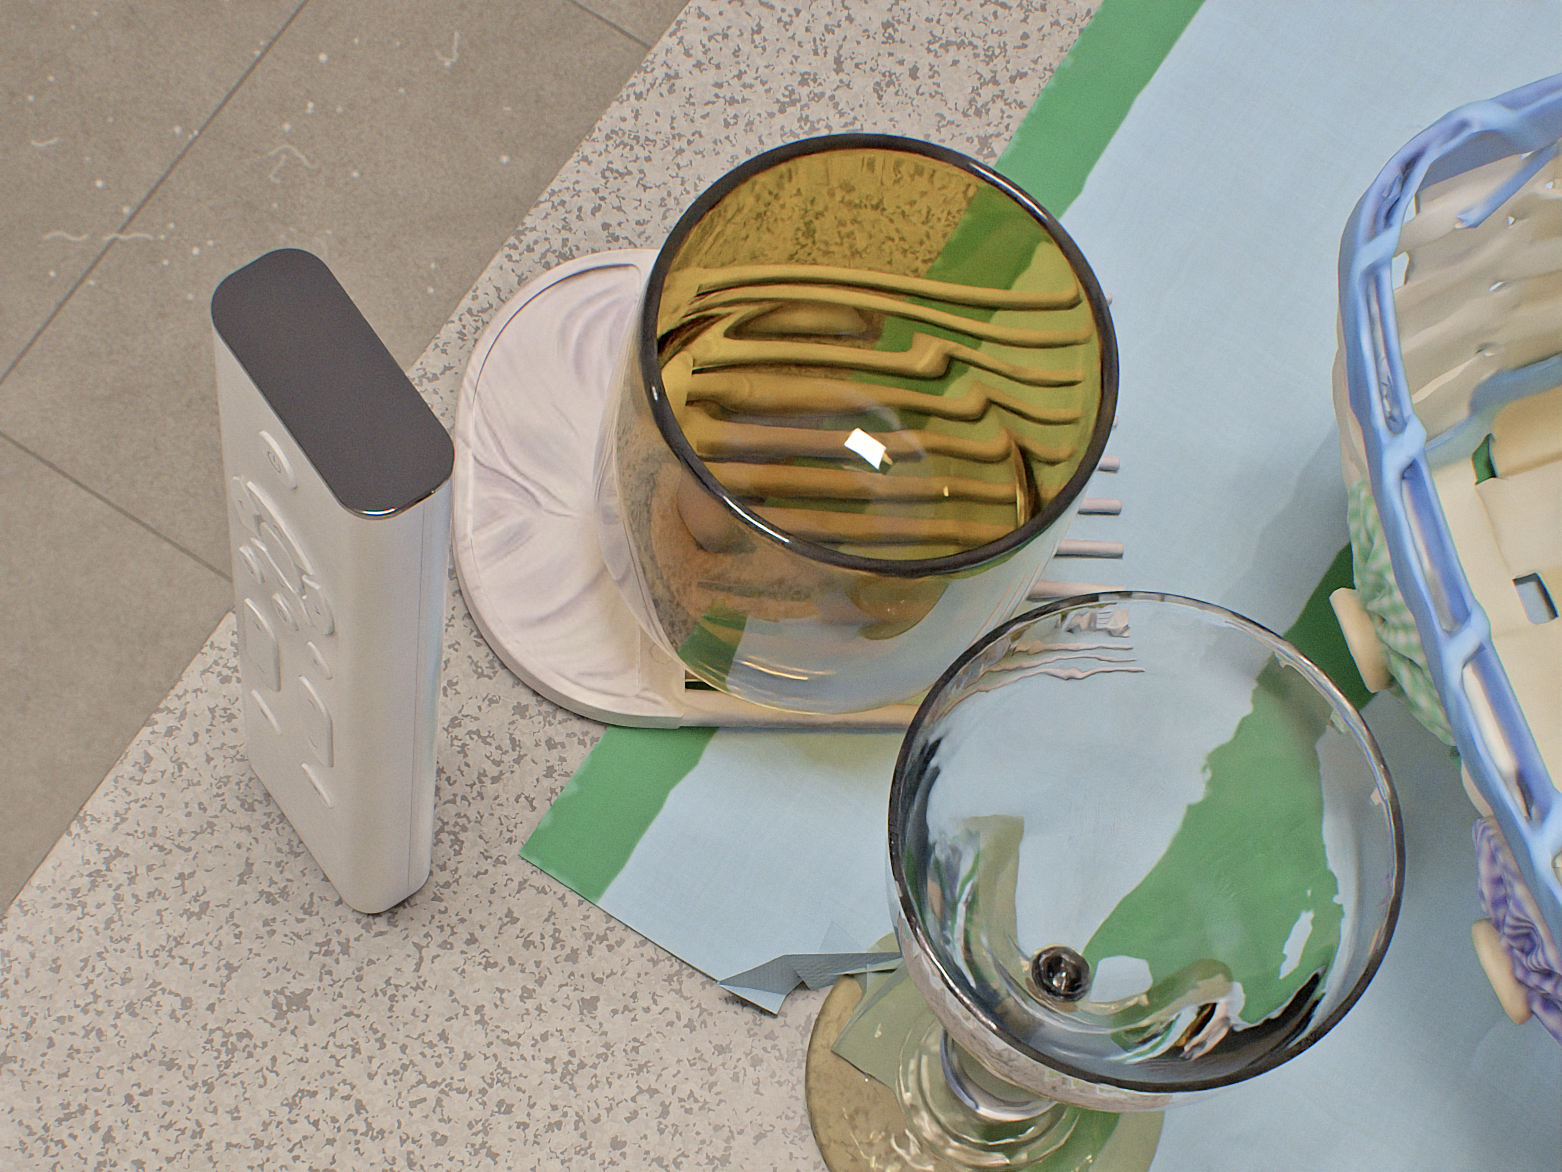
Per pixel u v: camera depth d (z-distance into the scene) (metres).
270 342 0.477
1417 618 0.560
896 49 0.704
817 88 0.700
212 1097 0.623
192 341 1.648
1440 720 0.592
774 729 0.655
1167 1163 0.637
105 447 1.627
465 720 0.650
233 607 0.653
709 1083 0.634
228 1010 0.629
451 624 0.656
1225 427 0.685
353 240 1.673
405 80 1.703
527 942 0.639
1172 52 0.710
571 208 0.685
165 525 1.618
